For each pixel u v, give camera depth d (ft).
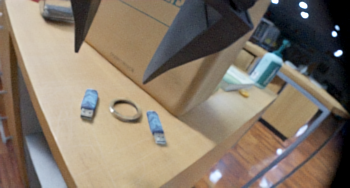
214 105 1.099
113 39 0.964
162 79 0.822
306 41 36.020
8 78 1.521
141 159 0.568
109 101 0.746
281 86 4.642
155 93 0.864
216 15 0.298
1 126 2.346
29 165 2.095
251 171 5.400
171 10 0.709
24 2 1.389
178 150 0.663
